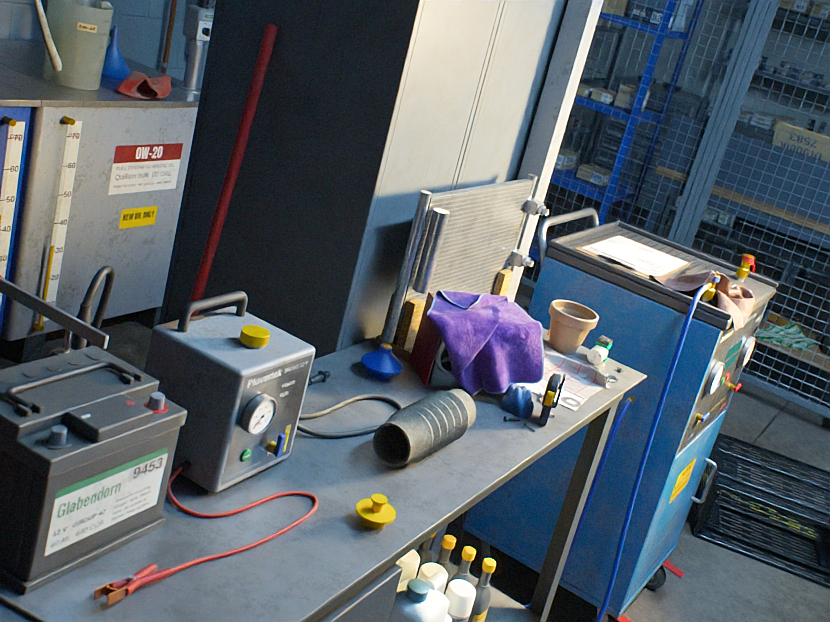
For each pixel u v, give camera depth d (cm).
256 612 128.1
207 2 369.7
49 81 335.2
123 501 130.3
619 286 264.3
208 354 144.1
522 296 551.2
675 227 500.9
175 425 132.8
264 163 208.2
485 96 220.9
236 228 214.4
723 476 358.4
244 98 208.0
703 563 344.1
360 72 193.8
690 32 533.5
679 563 339.9
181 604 126.1
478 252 228.6
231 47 207.6
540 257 278.6
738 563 350.6
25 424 118.6
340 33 194.6
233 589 130.9
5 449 119.4
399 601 206.5
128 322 396.7
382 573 154.3
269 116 205.7
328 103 198.4
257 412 145.8
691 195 493.7
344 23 193.8
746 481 359.7
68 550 125.3
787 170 476.8
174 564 132.5
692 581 332.0
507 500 289.7
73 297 354.0
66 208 336.7
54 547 122.9
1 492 121.3
